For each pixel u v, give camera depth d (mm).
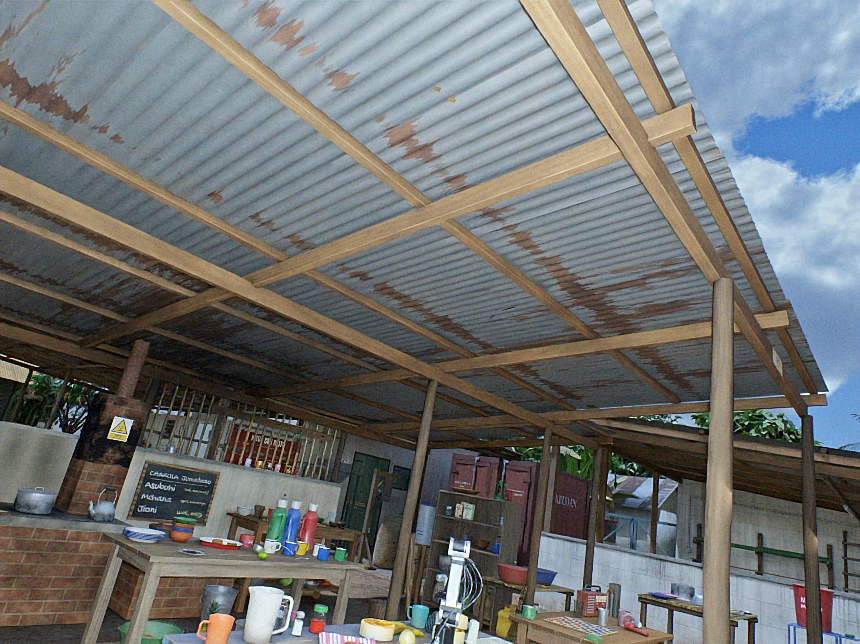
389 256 3051
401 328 4102
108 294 3996
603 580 7234
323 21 1665
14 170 2599
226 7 1666
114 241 2691
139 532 3374
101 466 4614
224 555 3331
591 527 6374
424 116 2002
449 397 5829
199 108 2072
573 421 6101
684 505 12730
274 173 2405
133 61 1909
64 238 3192
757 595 6141
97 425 4633
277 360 5278
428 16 1621
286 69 1851
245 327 4404
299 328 4305
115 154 2392
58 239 3167
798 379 4300
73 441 4781
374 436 7585
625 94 1822
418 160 2228
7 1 1717
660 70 1704
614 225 2569
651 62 1642
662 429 7213
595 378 4747
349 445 13104
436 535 7342
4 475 4398
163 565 2968
